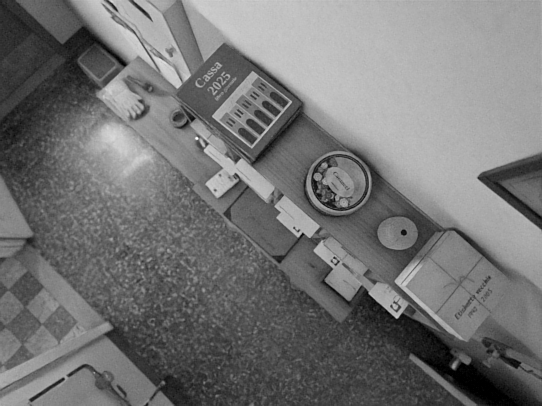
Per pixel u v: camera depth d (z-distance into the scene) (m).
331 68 0.509
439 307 0.588
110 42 2.098
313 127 0.720
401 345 2.152
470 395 1.683
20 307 2.185
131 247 2.254
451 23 0.305
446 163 0.491
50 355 1.570
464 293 0.593
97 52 2.260
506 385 1.707
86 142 2.381
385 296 0.826
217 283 2.215
